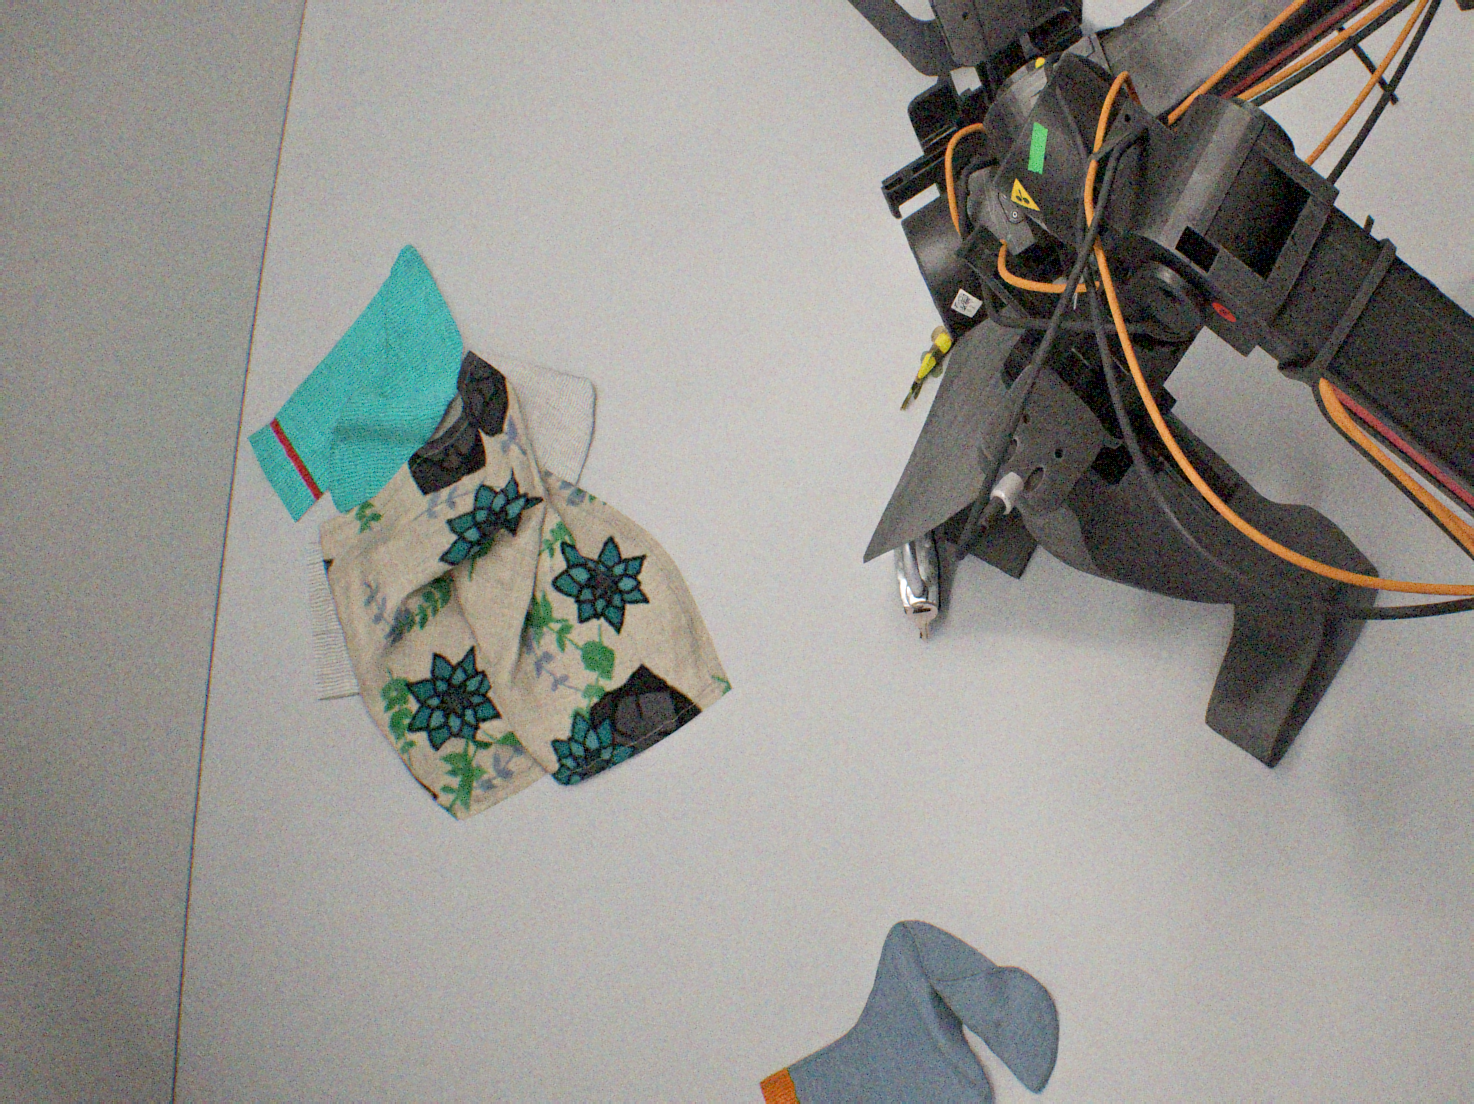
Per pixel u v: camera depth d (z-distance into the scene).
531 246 1.303
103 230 1.061
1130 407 0.935
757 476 1.278
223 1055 1.218
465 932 1.232
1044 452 0.876
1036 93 0.969
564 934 1.232
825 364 1.290
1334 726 1.252
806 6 1.329
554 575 1.251
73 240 1.025
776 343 1.292
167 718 1.194
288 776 1.248
